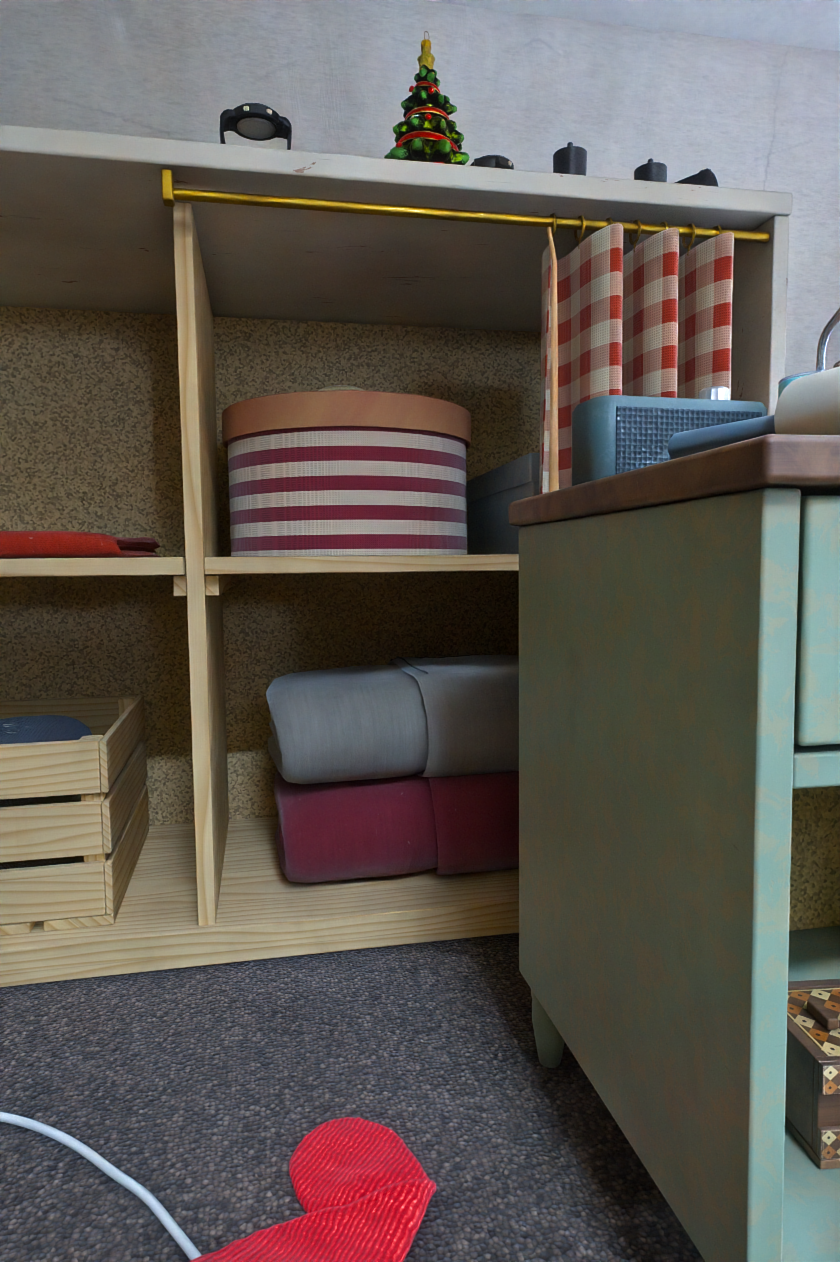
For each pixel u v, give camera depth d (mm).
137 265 944
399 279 998
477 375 1216
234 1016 743
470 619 1244
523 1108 613
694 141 1269
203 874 837
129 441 1128
